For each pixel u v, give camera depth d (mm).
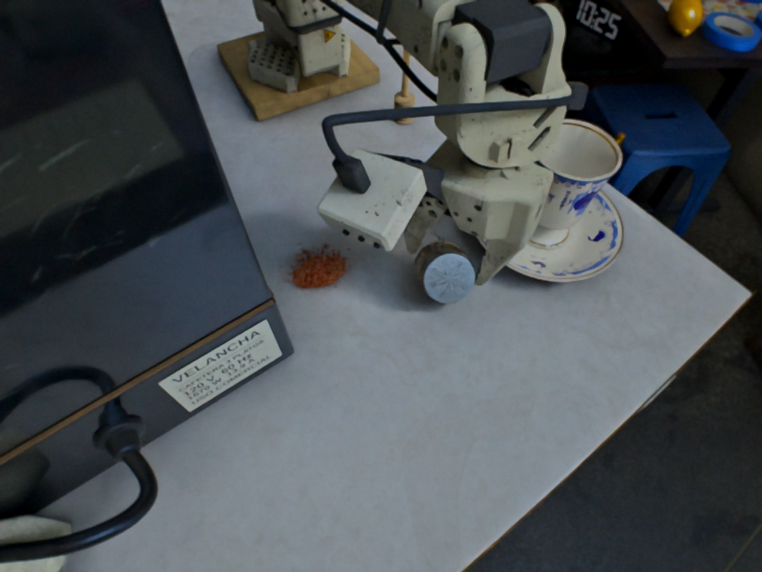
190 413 273
